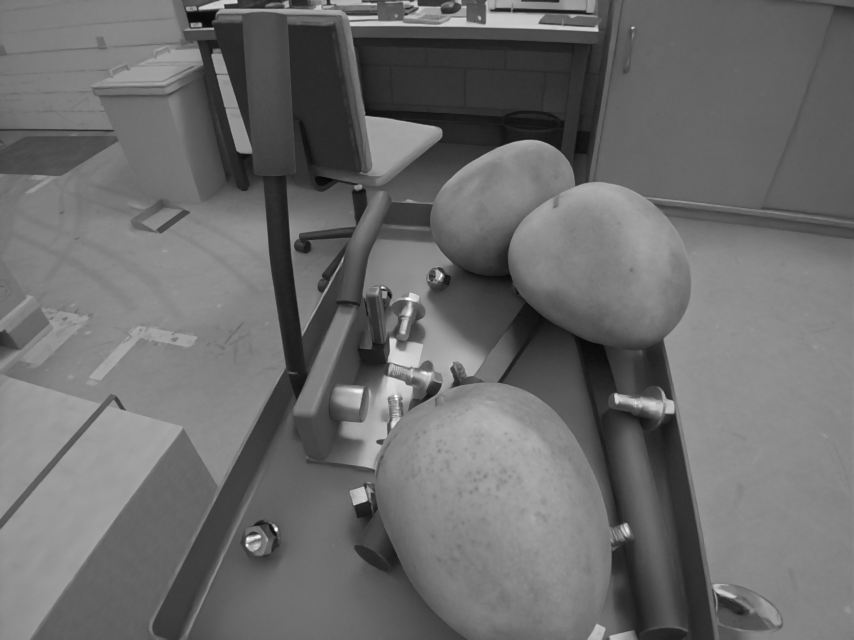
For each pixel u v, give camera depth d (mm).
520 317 469
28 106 3287
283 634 295
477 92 2568
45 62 3020
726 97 1759
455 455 235
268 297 1800
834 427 1277
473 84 2547
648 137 1930
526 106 2550
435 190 2364
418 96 2661
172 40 2728
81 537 570
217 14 1295
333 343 400
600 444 390
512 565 216
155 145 2205
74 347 1639
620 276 377
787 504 1125
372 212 483
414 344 480
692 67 1729
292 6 2115
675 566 315
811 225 1971
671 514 341
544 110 2539
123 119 2150
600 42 2268
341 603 308
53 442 677
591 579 225
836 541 1047
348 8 1967
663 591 278
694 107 1813
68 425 700
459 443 238
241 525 350
